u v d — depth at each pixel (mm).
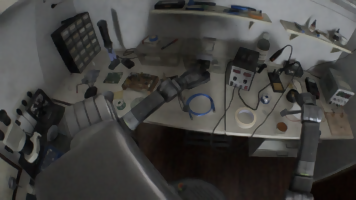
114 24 859
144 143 1325
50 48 579
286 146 1042
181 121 691
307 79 935
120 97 735
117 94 746
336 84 763
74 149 115
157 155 1271
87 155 115
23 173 289
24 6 258
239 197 1107
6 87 262
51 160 399
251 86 878
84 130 157
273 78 916
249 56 809
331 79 822
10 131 171
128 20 845
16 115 344
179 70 908
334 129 720
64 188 82
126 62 868
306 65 1029
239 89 816
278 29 849
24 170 303
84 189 92
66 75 791
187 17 842
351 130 722
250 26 830
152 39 816
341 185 701
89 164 110
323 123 753
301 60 1002
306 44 895
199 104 762
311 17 741
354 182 599
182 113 719
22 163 300
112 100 713
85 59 849
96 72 800
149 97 528
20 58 349
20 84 377
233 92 814
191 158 1297
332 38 772
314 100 553
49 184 76
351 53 717
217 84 861
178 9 688
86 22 762
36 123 507
